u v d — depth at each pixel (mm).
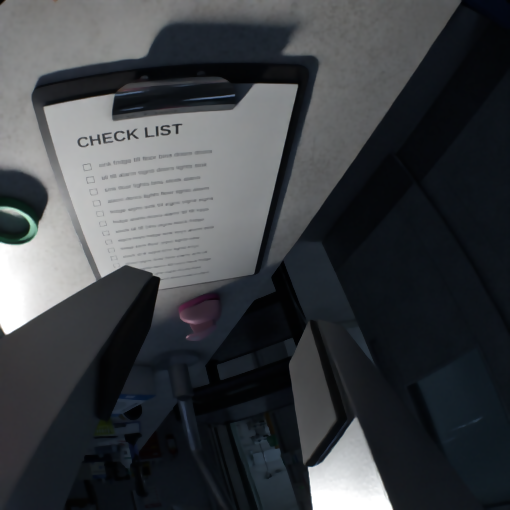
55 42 177
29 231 299
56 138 237
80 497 4356
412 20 228
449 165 1557
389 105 309
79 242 351
